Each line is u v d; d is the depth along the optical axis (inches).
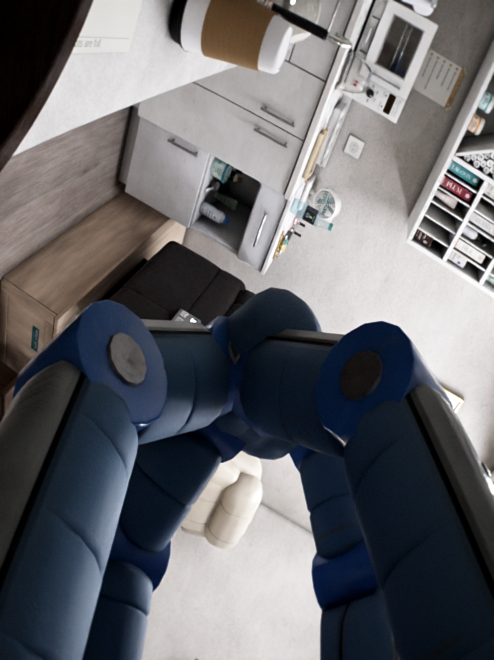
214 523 120.83
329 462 5.00
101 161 91.07
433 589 1.98
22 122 8.20
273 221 91.11
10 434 2.20
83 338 2.60
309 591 136.87
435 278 104.86
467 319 106.05
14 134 8.13
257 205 90.84
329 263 112.01
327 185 104.65
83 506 2.11
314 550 147.27
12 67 8.01
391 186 100.06
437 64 87.07
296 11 27.34
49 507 1.98
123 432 2.53
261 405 3.56
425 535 2.15
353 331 3.16
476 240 88.10
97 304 2.81
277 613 128.94
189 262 91.96
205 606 123.62
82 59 13.51
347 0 68.25
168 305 81.13
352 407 2.85
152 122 87.16
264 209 90.71
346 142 99.46
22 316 76.71
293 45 73.75
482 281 89.42
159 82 18.97
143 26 15.83
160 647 112.12
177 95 83.41
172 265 89.29
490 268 87.87
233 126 82.55
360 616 4.09
